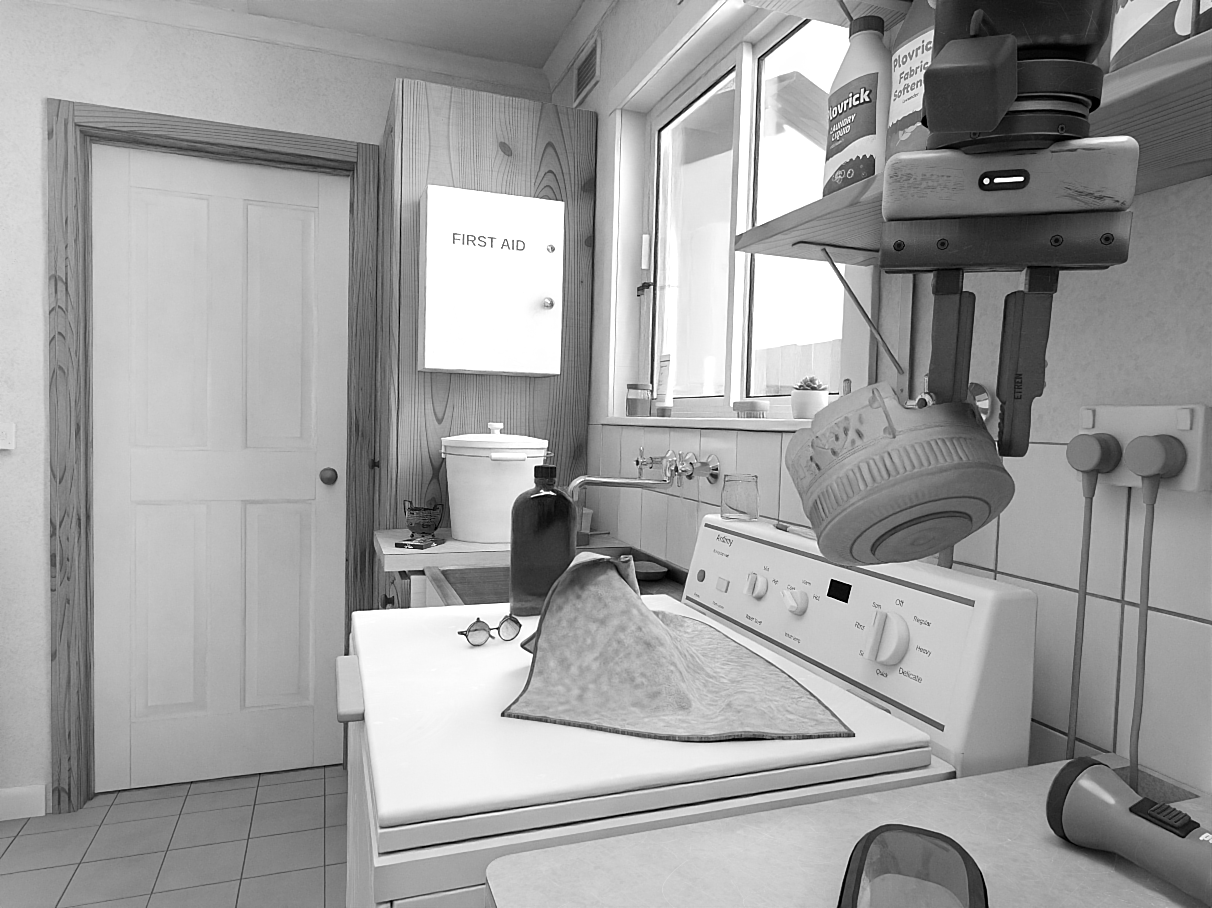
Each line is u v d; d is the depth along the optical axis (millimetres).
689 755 650
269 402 2522
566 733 688
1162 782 699
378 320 2543
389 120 2218
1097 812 554
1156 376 727
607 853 554
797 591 971
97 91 2242
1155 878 542
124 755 2431
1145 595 686
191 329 2434
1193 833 512
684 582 1628
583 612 816
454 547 1834
